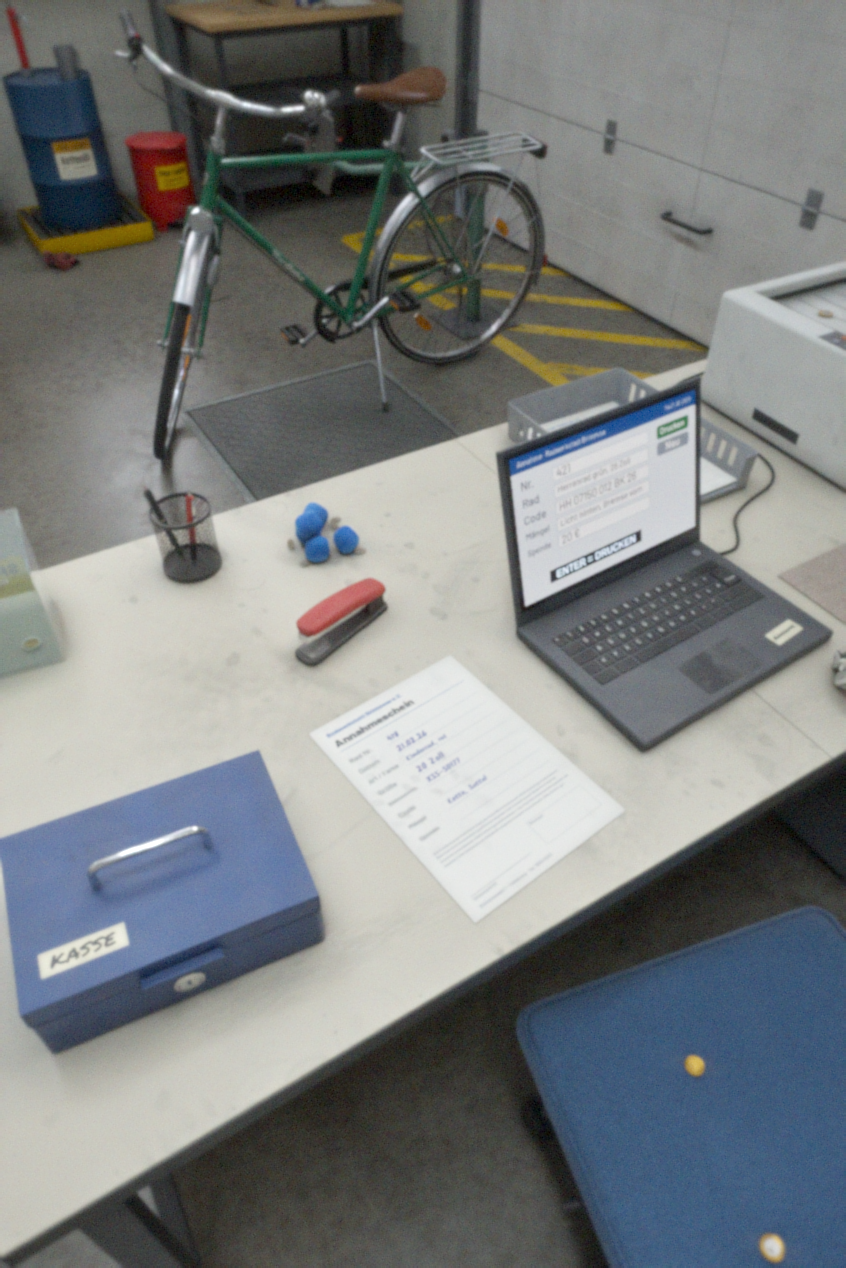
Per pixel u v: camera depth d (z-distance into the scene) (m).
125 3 4.218
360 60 4.938
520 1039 1.053
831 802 1.628
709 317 3.330
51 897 0.747
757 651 1.065
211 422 2.990
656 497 1.145
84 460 2.808
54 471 2.761
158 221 4.319
